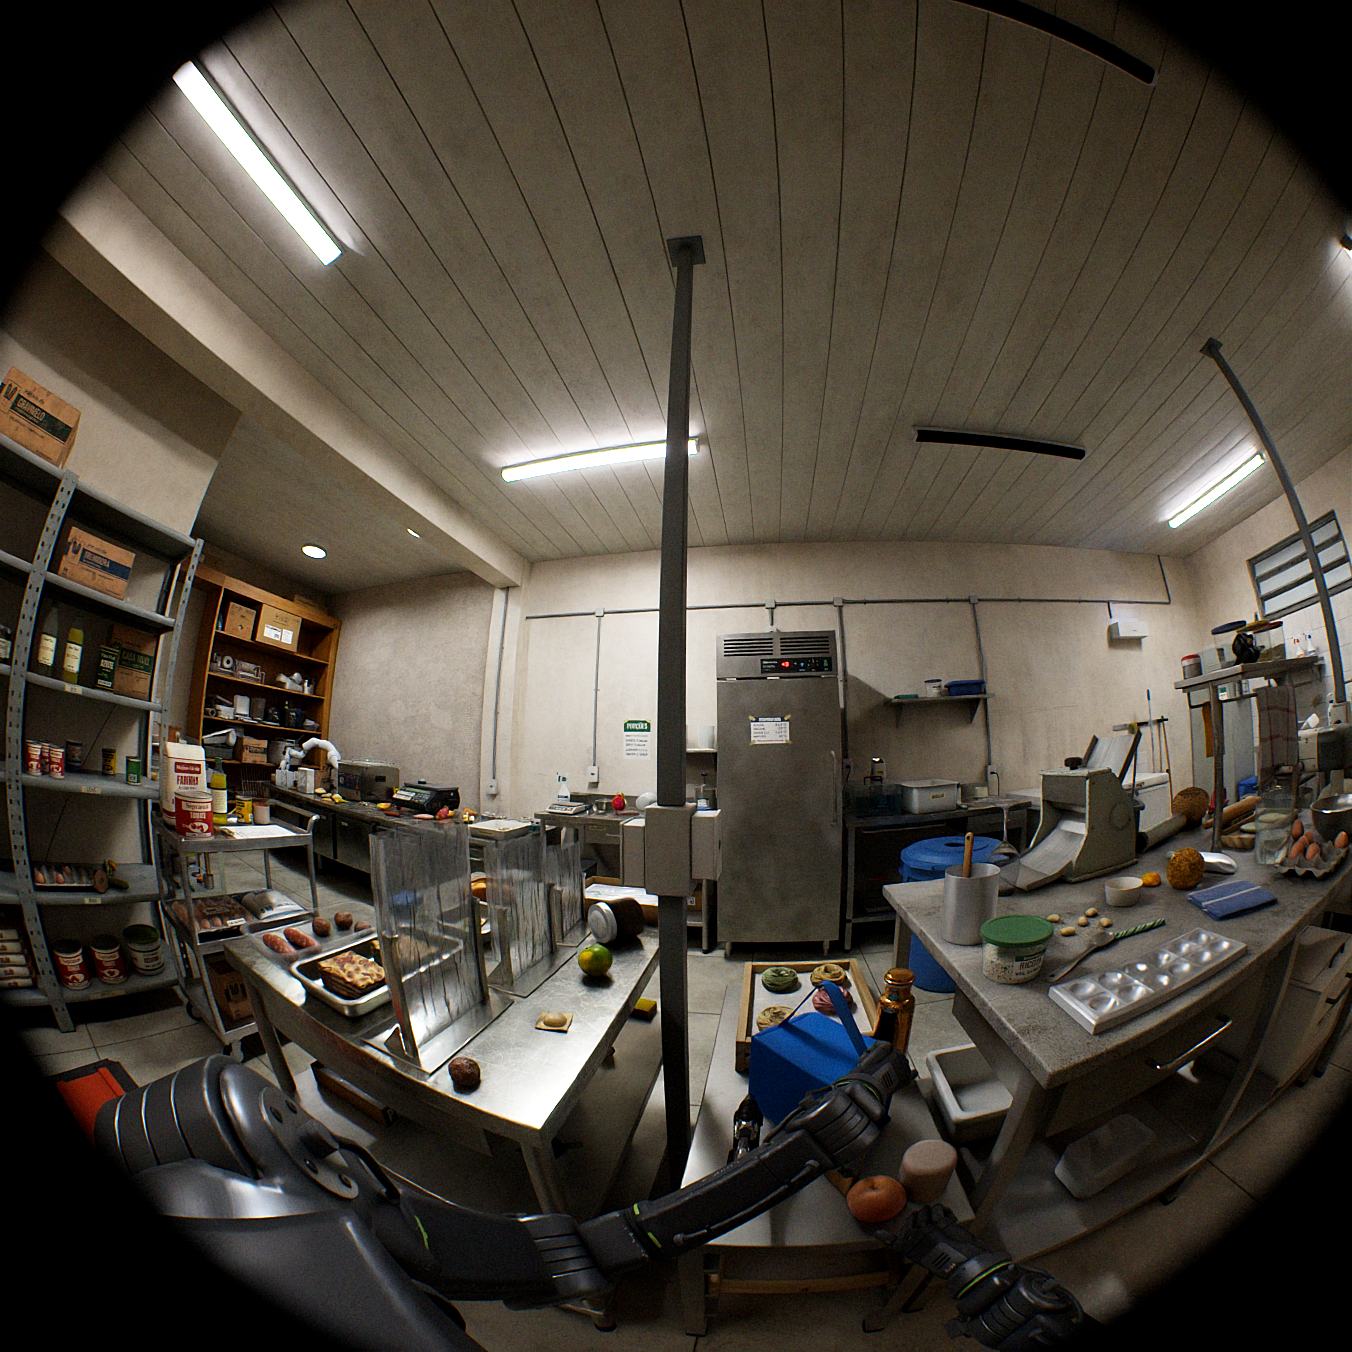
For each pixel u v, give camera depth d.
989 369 1.507
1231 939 0.234
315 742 3.120
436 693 3.606
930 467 2.337
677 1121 0.579
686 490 0.890
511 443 2.149
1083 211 0.597
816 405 1.930
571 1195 0.315
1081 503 2.412
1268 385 0.710
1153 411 1.365
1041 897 0.717
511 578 3.441
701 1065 1.231
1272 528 1.544
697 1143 0.425
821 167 0.767
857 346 1.532
